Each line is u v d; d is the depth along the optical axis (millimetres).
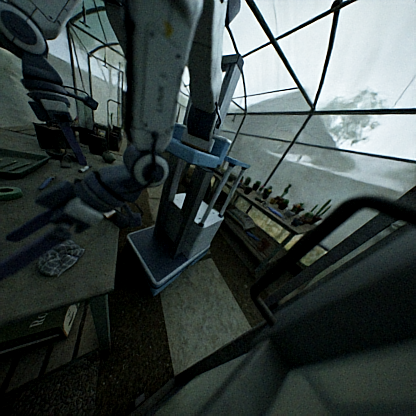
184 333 798
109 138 1176
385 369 72
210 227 975
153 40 119
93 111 3182
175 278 1021
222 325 904
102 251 353
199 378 384
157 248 1039
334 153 1432
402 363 69
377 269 102
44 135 719
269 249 1586
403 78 1003
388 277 84
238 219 1846
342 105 1360
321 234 136
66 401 504
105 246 368
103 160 940
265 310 187
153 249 1018
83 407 505
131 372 612
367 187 1227
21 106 1100
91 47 2583
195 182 699
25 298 231
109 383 568
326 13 1042
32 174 533
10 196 390
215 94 312
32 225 195
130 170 178
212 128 401
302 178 1677
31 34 225
